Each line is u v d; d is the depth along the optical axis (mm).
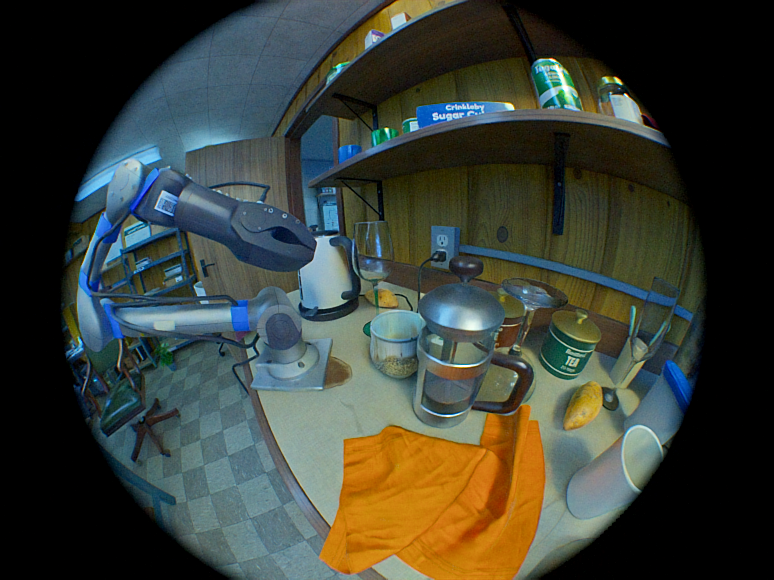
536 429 155
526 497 80
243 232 176
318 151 2119
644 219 99
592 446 90
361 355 345
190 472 395
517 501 78
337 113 476
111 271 648
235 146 866
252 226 184
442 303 146
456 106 186
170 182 99
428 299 162
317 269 433
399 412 227
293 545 258
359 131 561
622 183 115
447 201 448
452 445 156
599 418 118
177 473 326
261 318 216
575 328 201
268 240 200
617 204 145
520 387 138
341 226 831
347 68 238
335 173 424
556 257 293
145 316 120
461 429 190
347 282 495
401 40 142
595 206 187
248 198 1113
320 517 93
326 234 421
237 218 178
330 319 467
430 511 93
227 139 1025
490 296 149
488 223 391
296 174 1319
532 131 134
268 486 541
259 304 235
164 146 511
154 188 85
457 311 136
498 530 52
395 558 53
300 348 293
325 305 462
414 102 366
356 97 387
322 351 342
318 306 461
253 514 352
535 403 194
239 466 597
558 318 236
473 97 257
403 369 249
